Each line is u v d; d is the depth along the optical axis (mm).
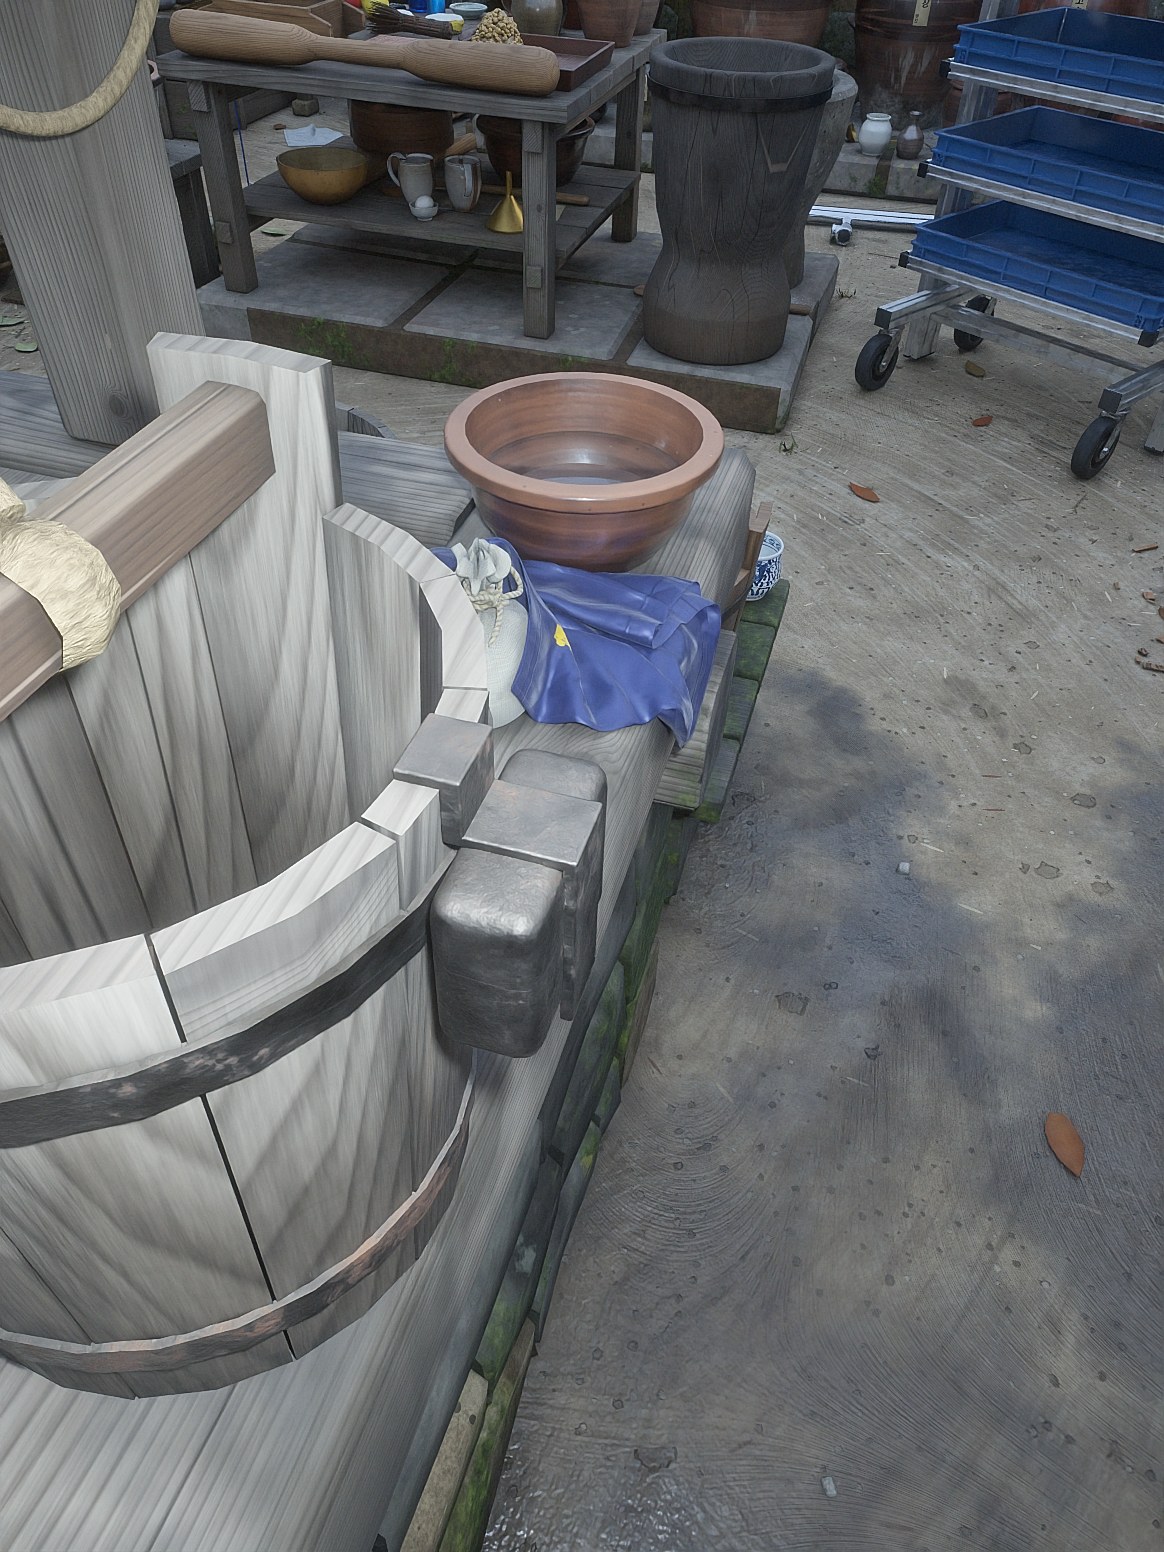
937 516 2324
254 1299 351
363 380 2732
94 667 415
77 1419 382
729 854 1589
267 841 478
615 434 839
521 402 817
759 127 2235
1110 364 2555
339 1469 385
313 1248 350
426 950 308
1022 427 2646
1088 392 2801
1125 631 2032
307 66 2462
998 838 1630
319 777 447
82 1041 238
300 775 451
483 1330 761
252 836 477
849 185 3961
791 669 1919
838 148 2737
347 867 256
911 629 2018
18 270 819
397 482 879
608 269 3011
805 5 3977
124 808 455
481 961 277
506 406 809
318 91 2413
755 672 1507
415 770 275
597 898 317
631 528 731
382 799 272
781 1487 1013
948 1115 1293
